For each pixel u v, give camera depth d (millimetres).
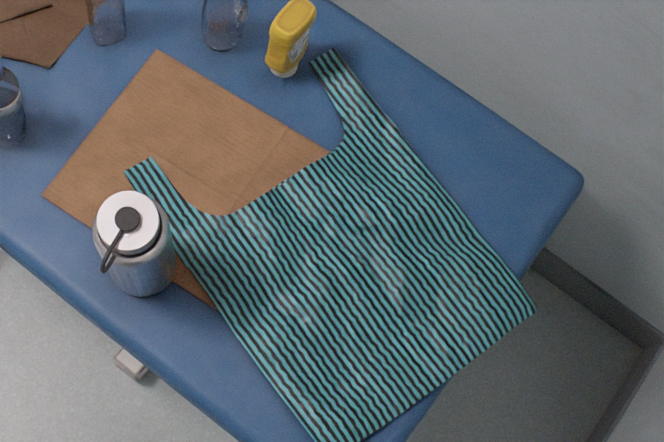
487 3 1477
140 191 1390
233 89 1469
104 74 1476
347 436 1255
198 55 1491
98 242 1164
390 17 1678
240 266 1342
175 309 1337
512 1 1435
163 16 1517
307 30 1382
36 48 1483
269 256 1350
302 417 1267
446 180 1417
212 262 1348
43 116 1447
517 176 1422
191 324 1329
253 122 1444
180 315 1334
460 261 1356
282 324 1317
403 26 1672
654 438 1536
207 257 1352
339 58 1471
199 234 1364
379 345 1319
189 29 1508
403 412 1286
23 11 1498
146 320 1330
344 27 1515
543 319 1951
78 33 1501
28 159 1420
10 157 1421
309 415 1265
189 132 1436
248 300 1329
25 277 1970
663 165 1475
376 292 1340
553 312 1957
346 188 1387
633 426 1676
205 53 1492
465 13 1532
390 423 1281
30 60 1473
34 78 1471
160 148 1426
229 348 1317
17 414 1863
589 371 1910
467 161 1430
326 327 1319
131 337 1324
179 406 1875
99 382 1890
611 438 1745
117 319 1331
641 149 1484
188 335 1323
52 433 1850
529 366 1913
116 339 1340
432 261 1357
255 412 1284
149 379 1894
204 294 1342
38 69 1477
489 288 1341
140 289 1289
